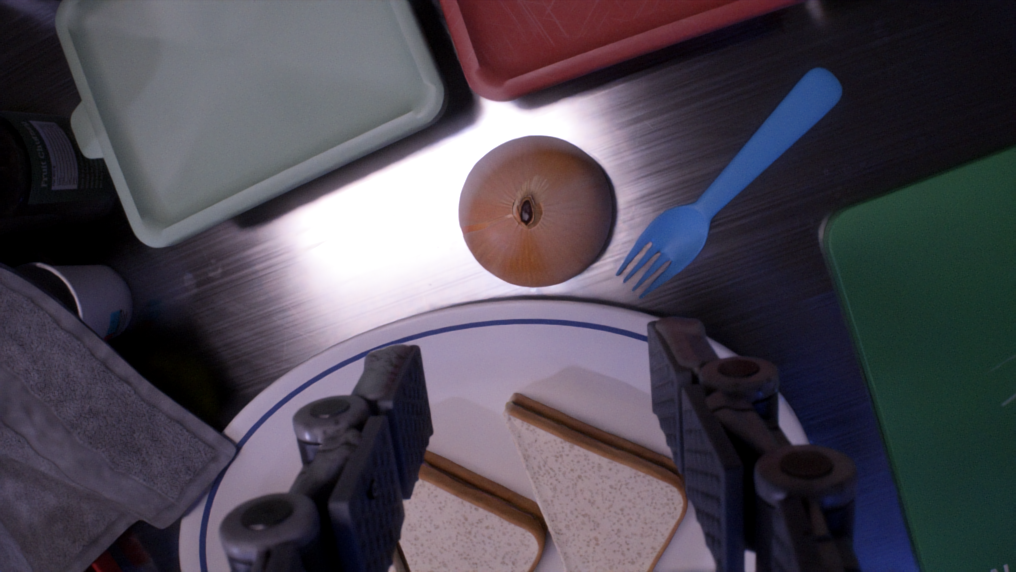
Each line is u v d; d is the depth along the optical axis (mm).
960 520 427
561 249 380
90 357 418
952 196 406
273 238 464
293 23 385
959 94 410
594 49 363
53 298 411
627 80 430
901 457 427
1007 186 402
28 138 389
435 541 433
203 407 484
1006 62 404
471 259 452
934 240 410
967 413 419
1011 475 421
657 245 434
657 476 414
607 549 423
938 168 416
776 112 416
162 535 500
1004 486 422
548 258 381
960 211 406
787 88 421
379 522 143
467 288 455
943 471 425
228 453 451
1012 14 400
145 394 429
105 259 479
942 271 412
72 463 415
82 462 415
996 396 416
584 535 424
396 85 383
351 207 457
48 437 411
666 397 179
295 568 115
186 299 476
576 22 370
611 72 430
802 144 423
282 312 470
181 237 400
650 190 436
